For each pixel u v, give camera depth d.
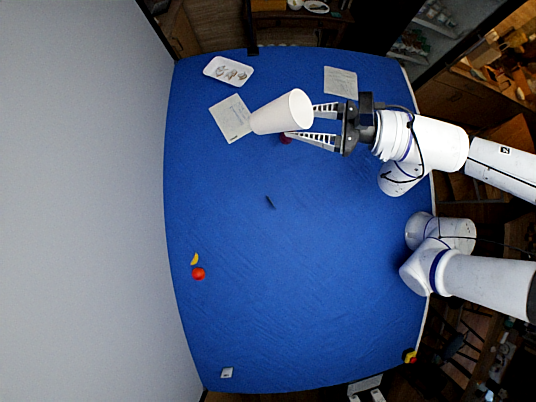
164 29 0.713
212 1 0.843
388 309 0.696
